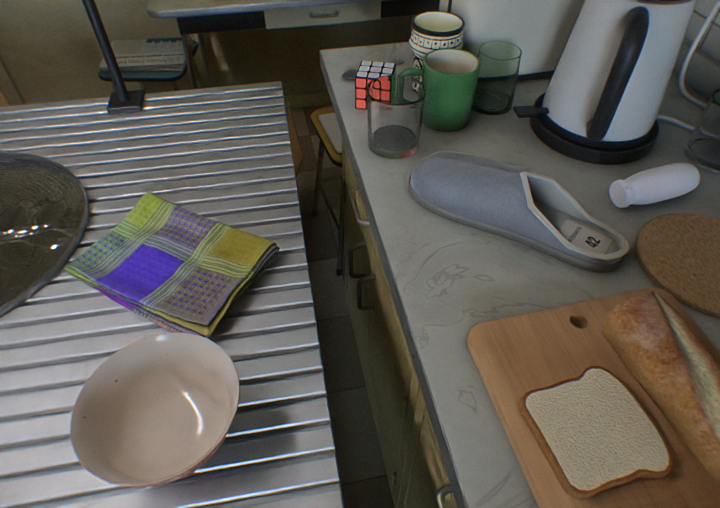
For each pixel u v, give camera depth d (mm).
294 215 746
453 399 470
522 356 483
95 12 825
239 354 586
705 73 831
